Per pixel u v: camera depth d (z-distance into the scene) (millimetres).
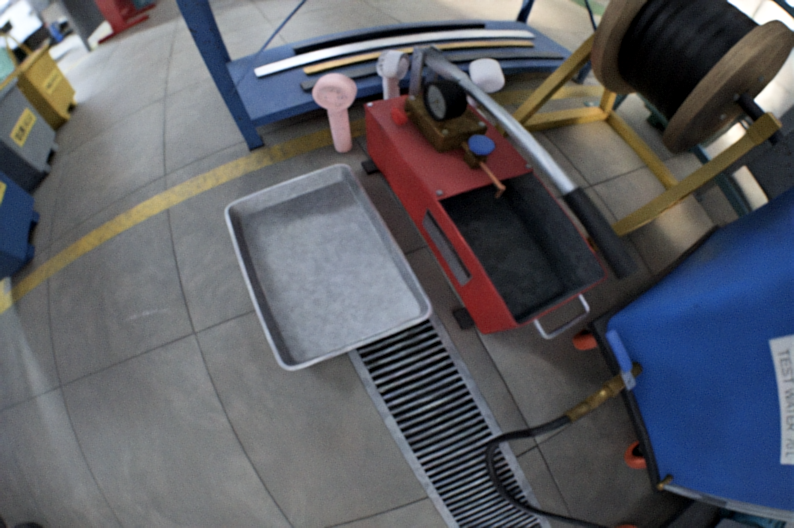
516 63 719
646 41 273
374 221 600
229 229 563
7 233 465
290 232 614
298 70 678
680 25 195
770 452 103
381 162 610
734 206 512
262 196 603
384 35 751
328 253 599
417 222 586
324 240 608
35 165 610
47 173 700
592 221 289
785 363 112
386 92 614
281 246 603
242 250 566
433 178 464
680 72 259
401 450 476
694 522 237
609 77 429
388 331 502
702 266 319
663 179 686
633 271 266
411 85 479
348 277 583
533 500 430
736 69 148
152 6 1444
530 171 478
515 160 483
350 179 630
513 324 397
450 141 457
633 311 358
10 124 436
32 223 613
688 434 249
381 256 598
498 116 345
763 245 189
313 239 609
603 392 327
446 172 469
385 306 565
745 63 129
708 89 211
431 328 578
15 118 456
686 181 400
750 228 278
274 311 558
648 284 430
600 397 324
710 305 211
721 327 196
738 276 189
